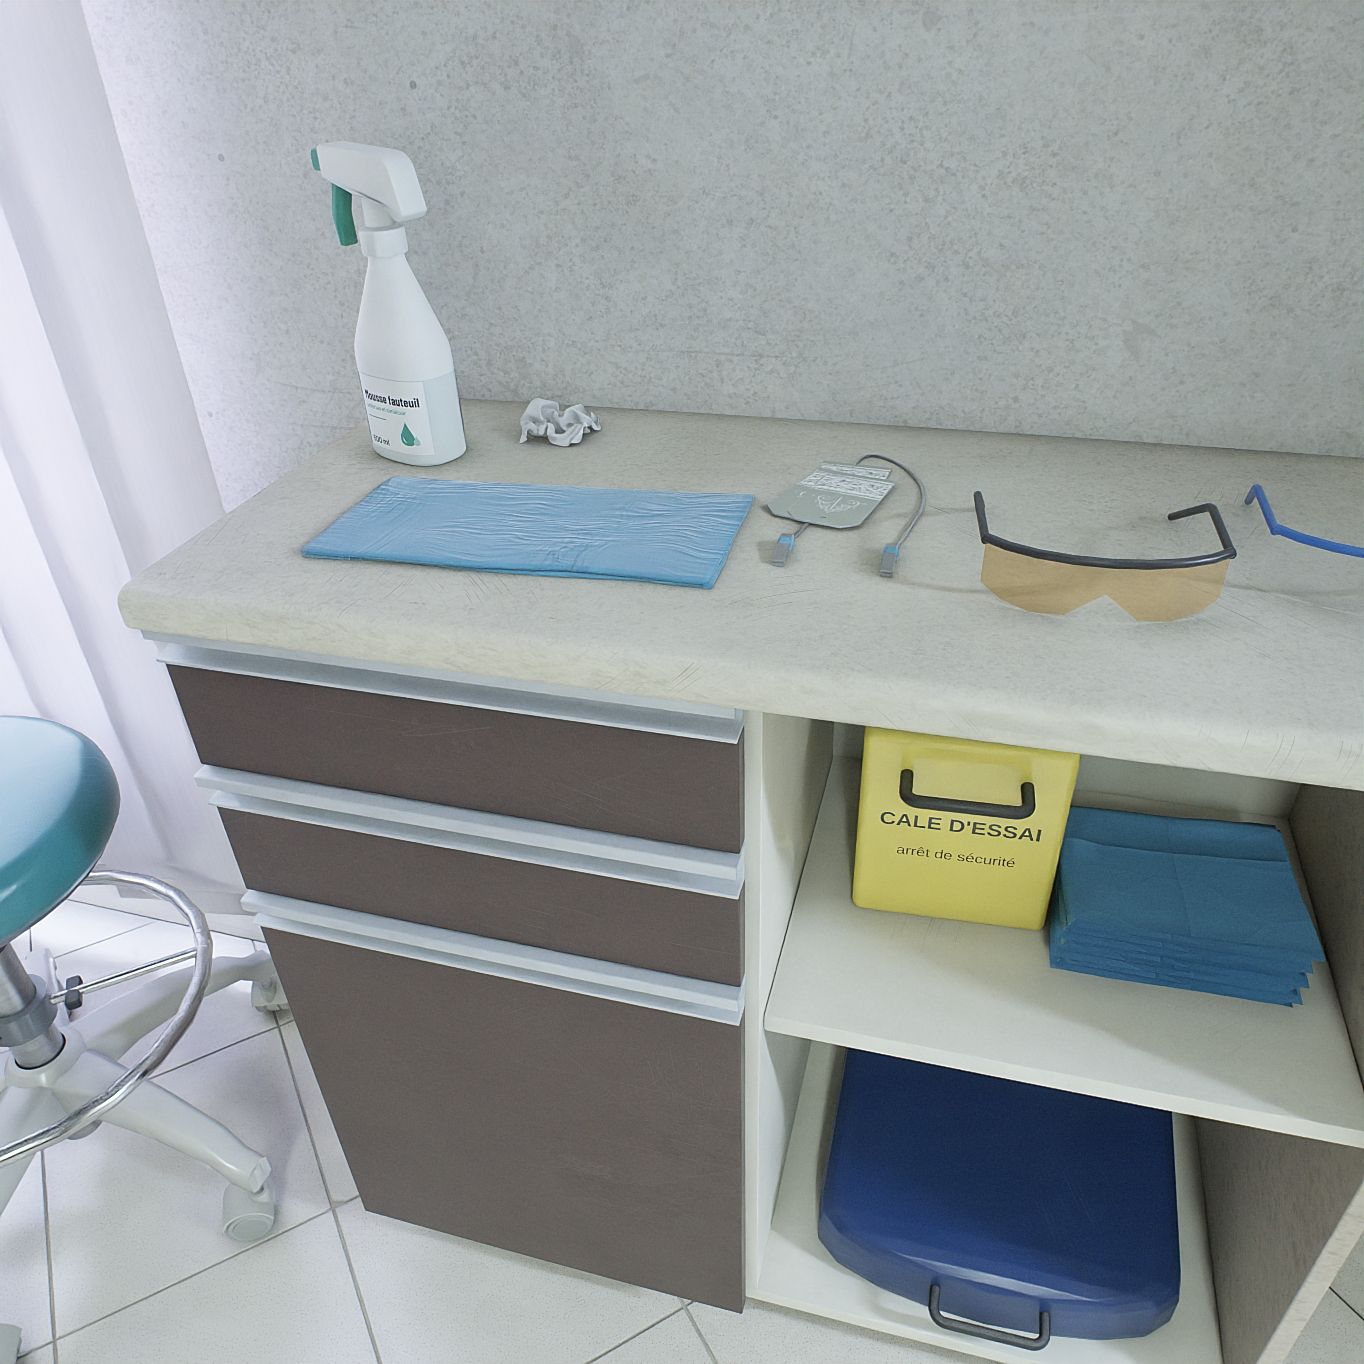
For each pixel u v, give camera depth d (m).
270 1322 1.112
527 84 0.829
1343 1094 0.743
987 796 0.813
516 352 0.956
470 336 0.959
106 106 0.860
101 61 0.911
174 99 0.912
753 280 0.864
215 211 0.960
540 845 0.725
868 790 0.835
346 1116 1.026
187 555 0.733
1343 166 0.713
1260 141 0.719
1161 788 1.009
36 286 0.949
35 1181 1.254
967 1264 0.972
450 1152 1.008
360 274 0.955
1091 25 0.710
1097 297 0.801
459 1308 1.119
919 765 0.811
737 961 0.749
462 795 0.734
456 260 0.924
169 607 0.686
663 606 0.650
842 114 0.781
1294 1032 0.789
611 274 0.893
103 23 0.892
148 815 1.364
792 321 0.874
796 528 0.736
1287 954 0.782
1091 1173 1.021
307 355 1.016
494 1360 1.075
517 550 0.709
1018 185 0.775
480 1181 1.023
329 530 0.746
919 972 0.851
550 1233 1.042
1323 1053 0.772
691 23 0.775
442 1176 1.039
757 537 0.726
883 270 0.833
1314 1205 0.806
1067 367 0.834
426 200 0.902
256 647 0.696
